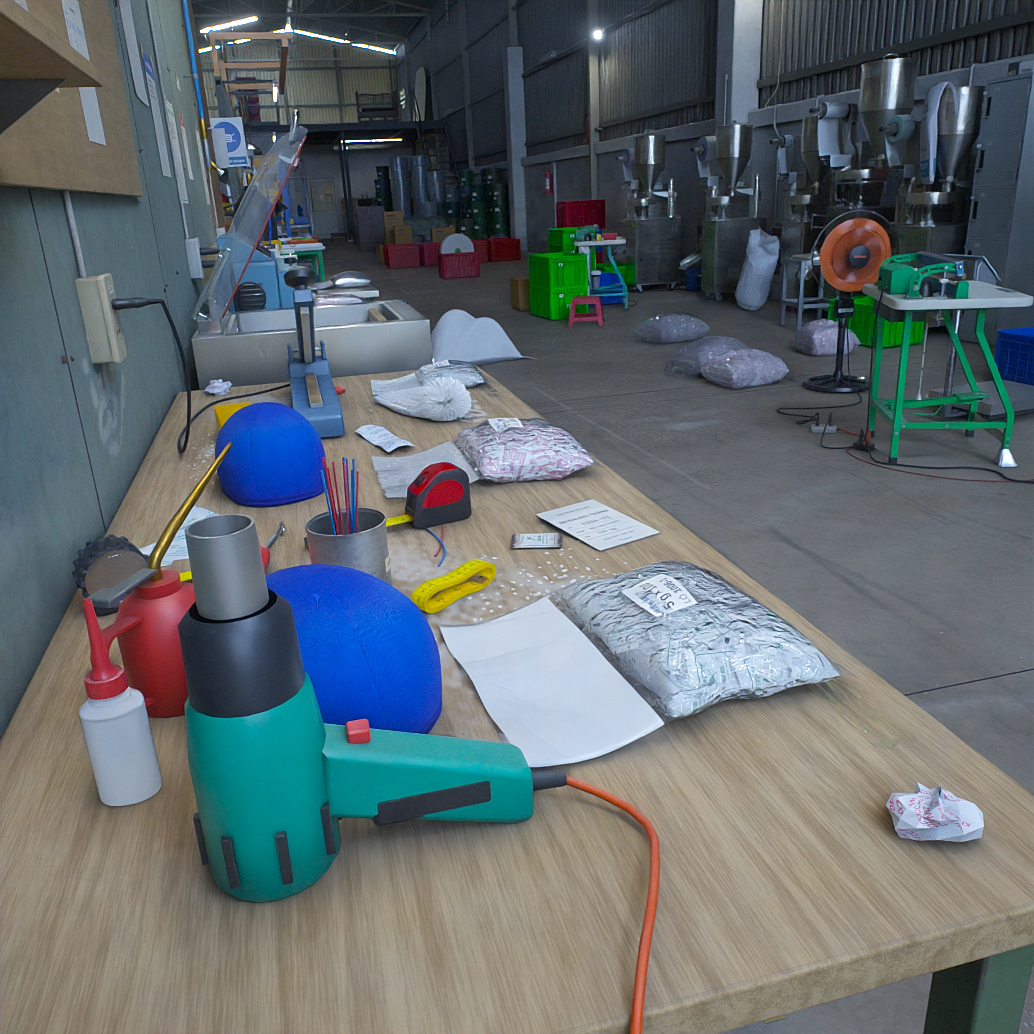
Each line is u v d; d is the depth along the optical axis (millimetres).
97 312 1188
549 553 992
